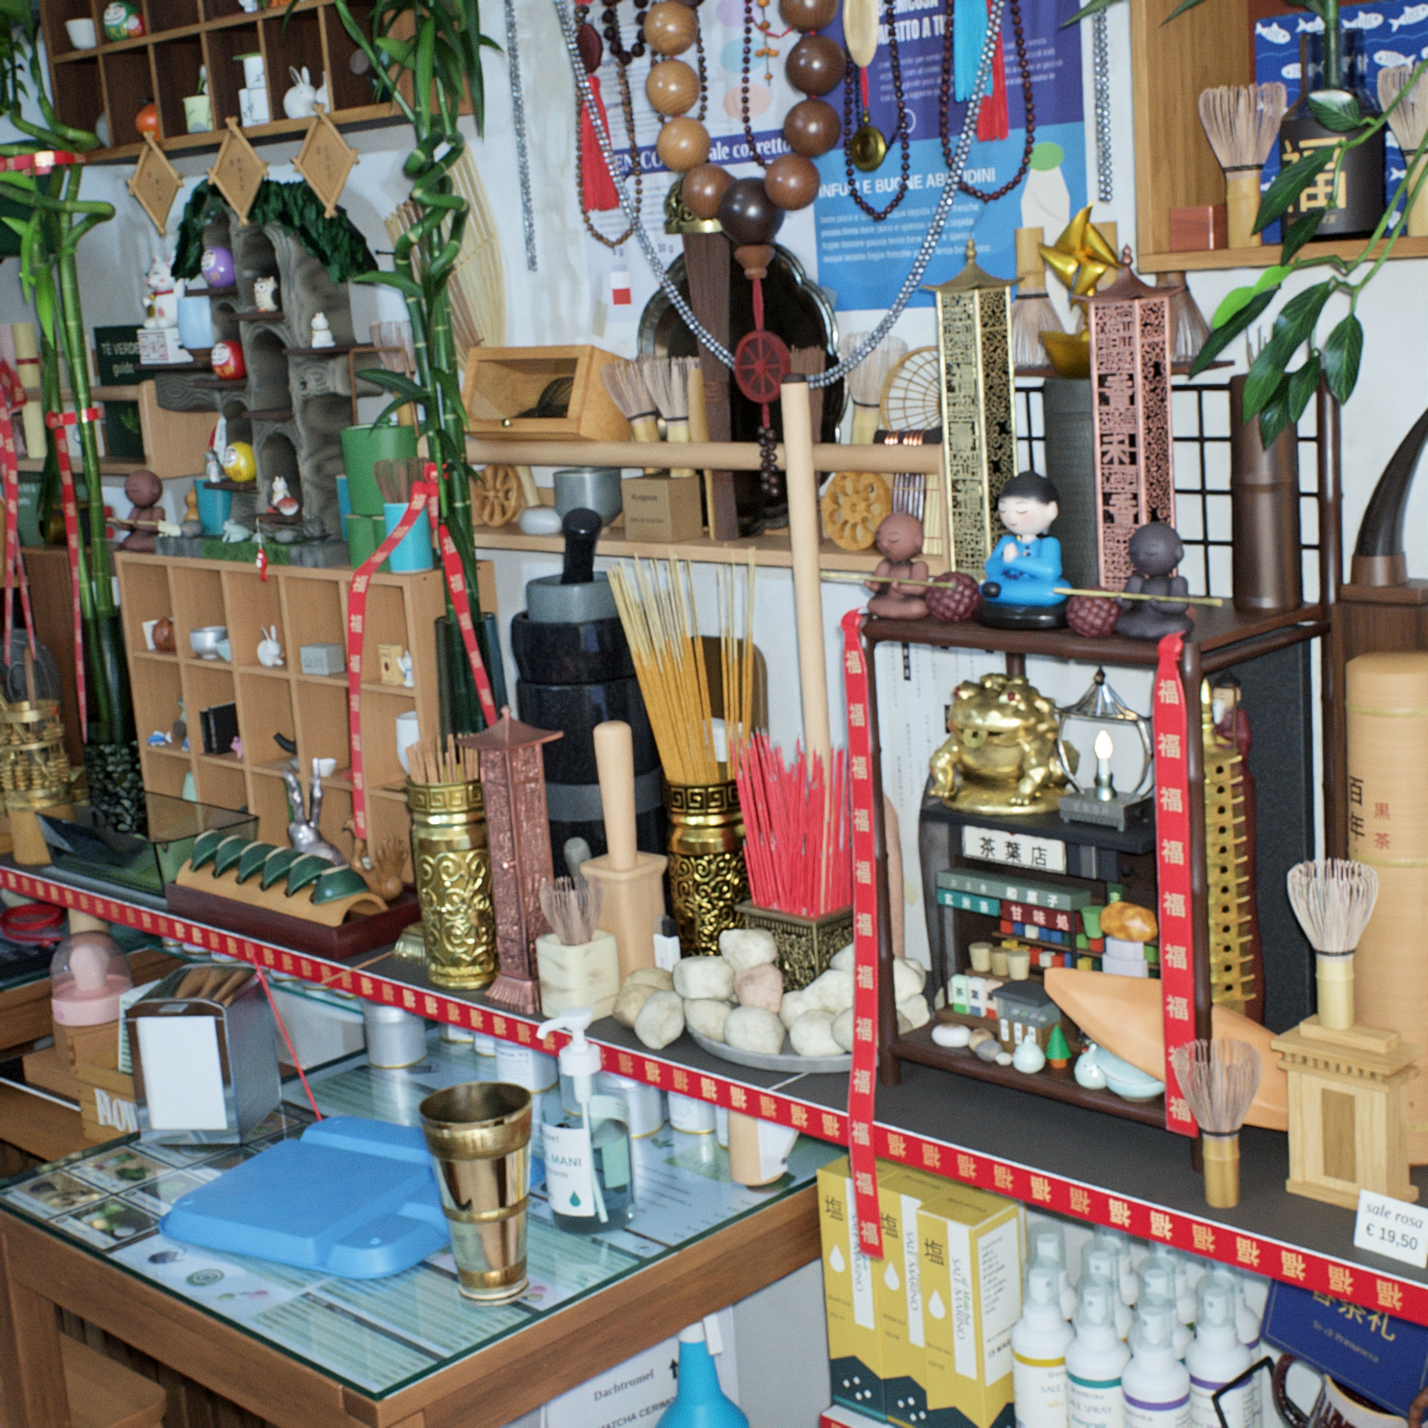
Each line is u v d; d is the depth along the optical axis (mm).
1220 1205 1510
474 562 2191
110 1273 1904
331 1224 1883
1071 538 1652
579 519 2020
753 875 1921
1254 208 1536
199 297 2491
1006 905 1742
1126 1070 1593
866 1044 1706
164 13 2468
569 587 2051
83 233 2600
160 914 2419
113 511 2915
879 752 1715
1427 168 1400
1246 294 1460
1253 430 1571
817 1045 1806
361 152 2399
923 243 1737
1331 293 1434
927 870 1930
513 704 2400
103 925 2785
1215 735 1645
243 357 2461
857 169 1917
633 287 2141
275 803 2558
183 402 2569
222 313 2481
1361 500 1642
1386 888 1515
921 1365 1890
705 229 1959
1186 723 1500
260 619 2521
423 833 2062
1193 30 1579
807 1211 1952
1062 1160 1604
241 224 2389
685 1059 1861
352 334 2408
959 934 1808
